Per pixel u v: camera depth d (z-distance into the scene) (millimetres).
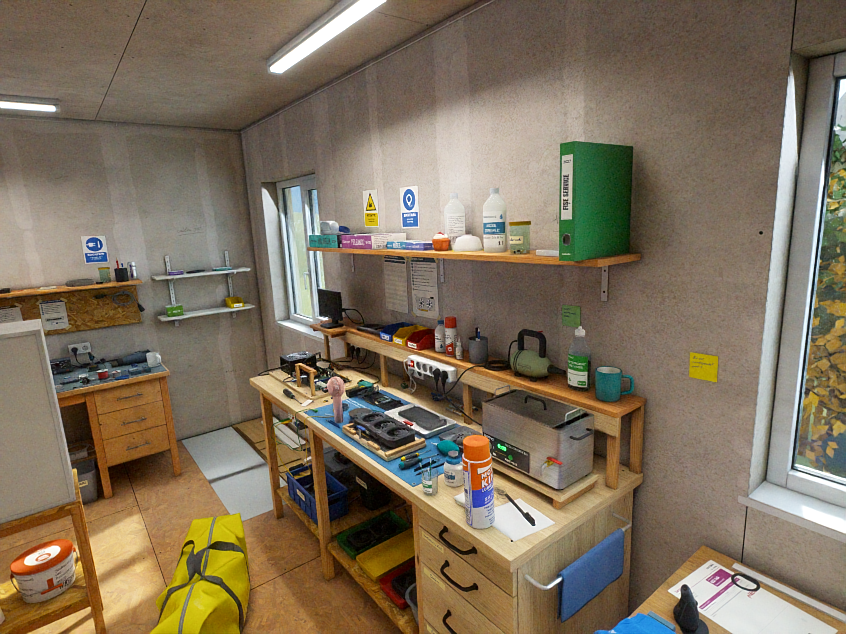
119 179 3616
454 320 2092
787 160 1207
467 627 1478
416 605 1940
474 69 1910
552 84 1644
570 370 1646
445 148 2115
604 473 1608
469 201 2049
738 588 1294
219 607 1914
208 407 4226
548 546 1318
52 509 1874
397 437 1799
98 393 3162
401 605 1960
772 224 1211
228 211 4115
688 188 1353
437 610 1602
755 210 1235
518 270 1894
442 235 1978
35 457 1832
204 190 3980
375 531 2413
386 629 2123
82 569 2150
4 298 3306
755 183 1226
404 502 2730
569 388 1667
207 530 2327
